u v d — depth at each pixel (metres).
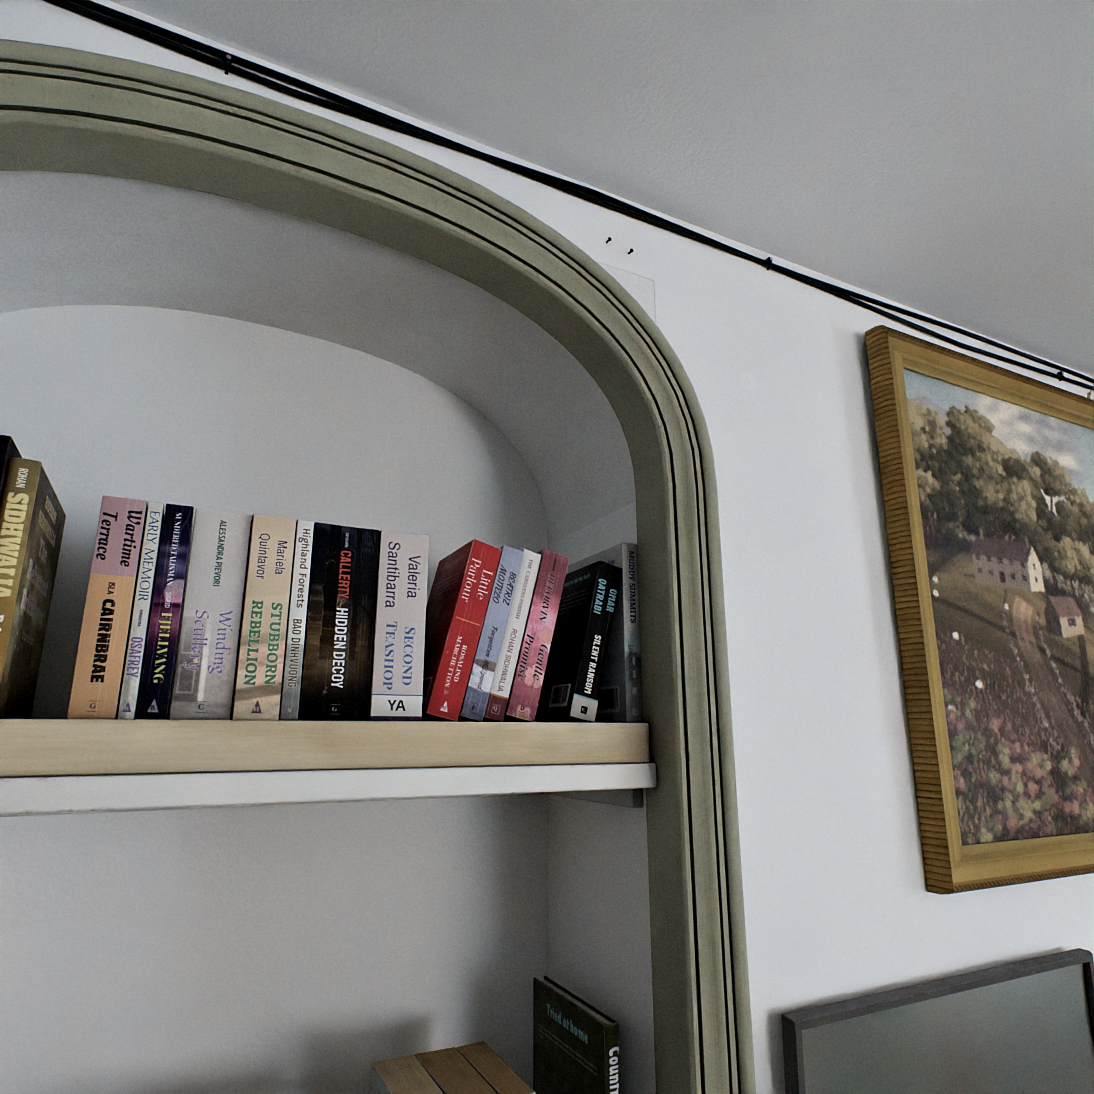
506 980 0.876
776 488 0.877
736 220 0.908
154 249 0.763
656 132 0.775
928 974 0.812
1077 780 0.995
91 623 0.567
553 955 0.895
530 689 0.726
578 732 0.714
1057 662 1.032
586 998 0.819
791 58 0.691
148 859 0.741
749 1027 0.668
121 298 0.837
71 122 0.587
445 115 0.754
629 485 0.857
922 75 0.709
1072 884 0.961
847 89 0.724
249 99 0.650
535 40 0.673
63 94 0.587
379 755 0.623
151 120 0.618
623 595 0.800
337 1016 0.786
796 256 0.976
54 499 0.633
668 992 0.685
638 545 0.817
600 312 0.796
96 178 0.654
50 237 0.711
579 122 0.762
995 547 1.023
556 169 0.825
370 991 0.806
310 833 0.815
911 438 0.970
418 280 0.818
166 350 0.861
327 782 0.594
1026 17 0.653
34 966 0.683
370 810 0.849
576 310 0.783
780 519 0.868
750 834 0.746
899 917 0.812
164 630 0.589
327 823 0.825
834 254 0.972
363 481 0.935
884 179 0.842
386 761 0.625
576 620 0.797
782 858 0.757
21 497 0.549
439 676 0.684
